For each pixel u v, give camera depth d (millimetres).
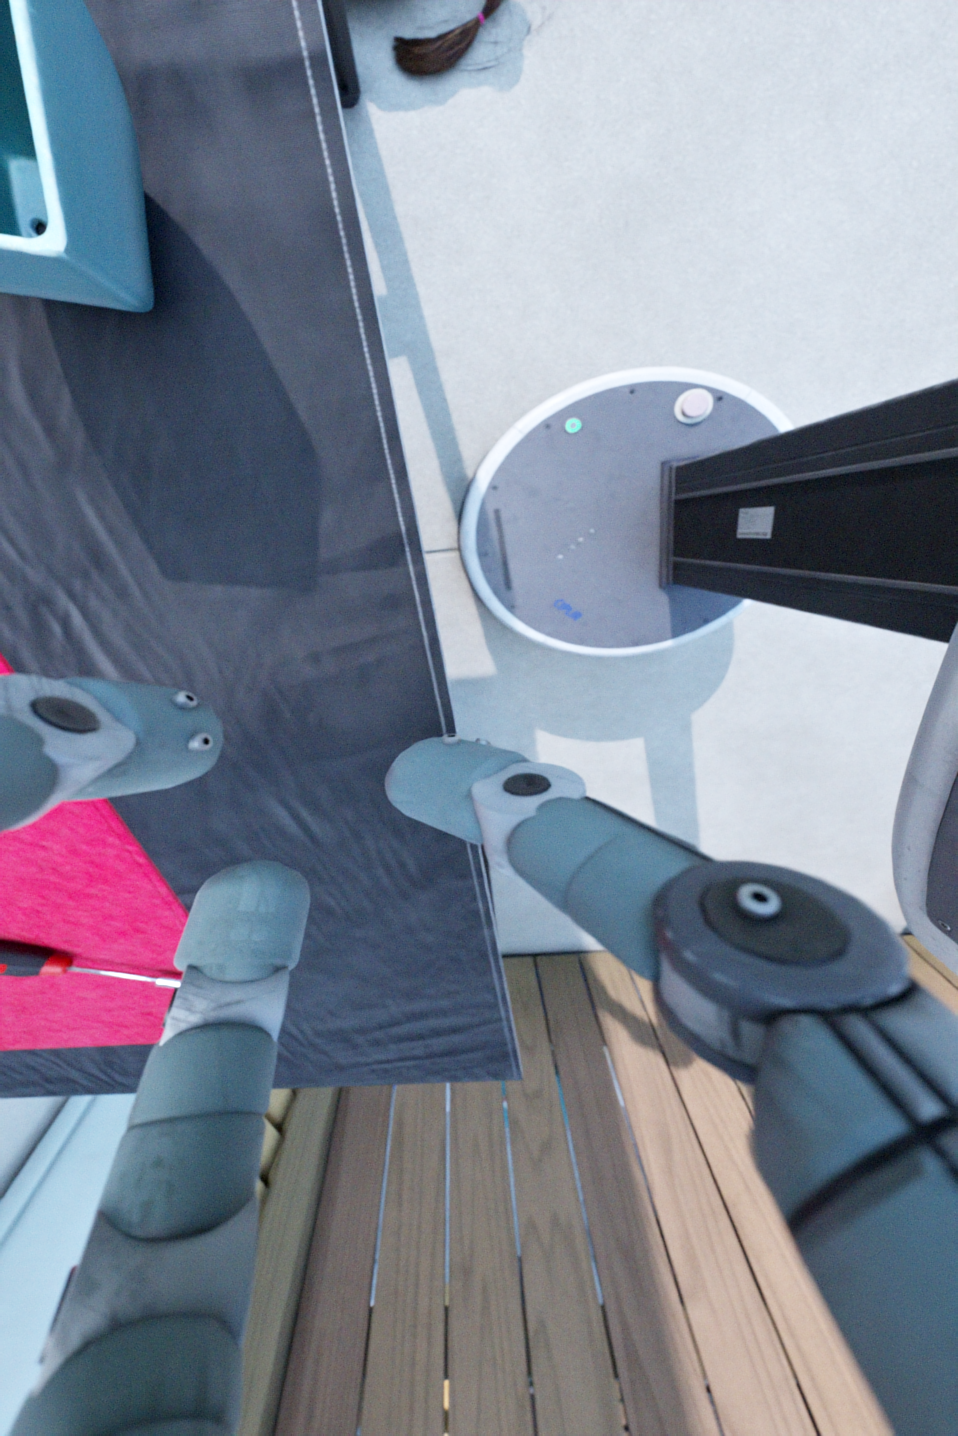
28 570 276
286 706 321
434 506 938
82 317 216
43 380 229
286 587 279
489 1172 1099
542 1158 1112
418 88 662
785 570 490
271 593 281
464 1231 1011
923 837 148
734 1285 900
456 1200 1059
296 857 396
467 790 62
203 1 170
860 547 396
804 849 1409
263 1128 56
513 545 755
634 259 749
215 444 242
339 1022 531
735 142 684
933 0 618
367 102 669
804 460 438
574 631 828
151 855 397
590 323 790
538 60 647
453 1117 1210
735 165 695
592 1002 1570
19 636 297
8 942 447
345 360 223
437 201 719
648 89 659
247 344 221
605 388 648
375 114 674
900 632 376
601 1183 1059
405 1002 508
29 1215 744
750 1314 865
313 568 273
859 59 643
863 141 682
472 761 65
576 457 691
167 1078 55
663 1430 766
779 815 1342
